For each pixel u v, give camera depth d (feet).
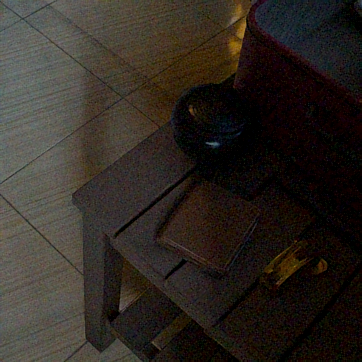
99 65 5.350
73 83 5.194
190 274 2.462
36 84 5.141
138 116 5.064
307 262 2.275
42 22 5.589
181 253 2.470
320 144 2.615
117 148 4.852
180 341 3.406
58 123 4.930
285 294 2.459
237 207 2.601
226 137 2.537
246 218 2.575
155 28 5.708
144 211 2.644
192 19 5.843
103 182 2.663
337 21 3.353
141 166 2.736
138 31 5.658
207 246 2.476
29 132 4.844
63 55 5.371
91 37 5.542
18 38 5.432
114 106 5.096
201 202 2.594
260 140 2.904
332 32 3.291
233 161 2.638
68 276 4.179
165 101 5.195
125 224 2.571
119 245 2.560
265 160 2.839
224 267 2.429
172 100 5.211
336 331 2.389
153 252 2.498
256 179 2.771
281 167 2.731
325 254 2.588
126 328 3.412
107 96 5.155
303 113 2.577
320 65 3.123
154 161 2.760
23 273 4.149
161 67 5.422
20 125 4.873
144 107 5.129
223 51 5.635
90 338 3.843
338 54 3.191
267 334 2.351
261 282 2.421
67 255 4.271
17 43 5.394
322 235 2.641
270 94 2.651
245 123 2.588
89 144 4.842
